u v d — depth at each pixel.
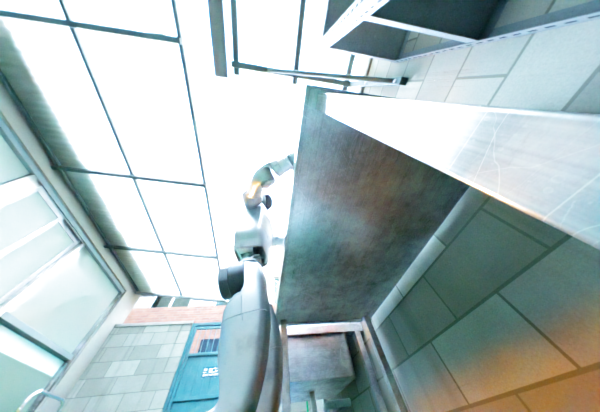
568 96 0.460
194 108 1.878
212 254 3.115
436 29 0.627
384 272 0.926
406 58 0.975
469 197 0.675
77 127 2.001
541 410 0.476
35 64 1.704
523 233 0.527
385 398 1.064
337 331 1.282
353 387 1.432
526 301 0.514
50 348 2.346
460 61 0.736
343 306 1.090
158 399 2.616
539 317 0.488
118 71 1.707
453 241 0.724
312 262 0.823
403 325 0.958
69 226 2.528
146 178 2.243
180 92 1.801
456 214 0.719
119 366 2.854
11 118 1.851
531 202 0.073
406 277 0.956
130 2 1.460
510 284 0.549
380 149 0.548
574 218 0.062
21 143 1.950
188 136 2.022
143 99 1.840
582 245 0.428
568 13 0.457
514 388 0.528
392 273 0.939
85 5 1.480
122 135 2.050
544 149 0.070
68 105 1.892
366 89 1.485
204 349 4.842
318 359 1.170
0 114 1.792
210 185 2.360
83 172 2.222
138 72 1.711
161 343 3.161
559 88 0.475
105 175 2.236
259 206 0.858
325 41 0.903
